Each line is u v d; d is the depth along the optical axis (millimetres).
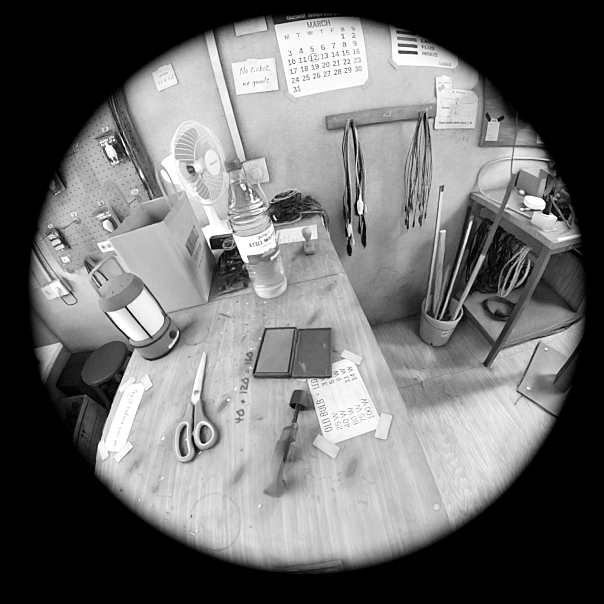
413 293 1547
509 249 985
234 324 560
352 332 489
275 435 363
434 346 1488
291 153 941
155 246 512
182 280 578
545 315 1262
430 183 1034
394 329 1639
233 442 362
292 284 638
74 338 1381
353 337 479
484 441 1038
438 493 270
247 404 408
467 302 1450
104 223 915
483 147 1004
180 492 312
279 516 280
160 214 679
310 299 583
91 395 1311
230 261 693
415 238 1281
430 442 1093
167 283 575
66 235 959
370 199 1110
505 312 1340
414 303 1609
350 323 507
